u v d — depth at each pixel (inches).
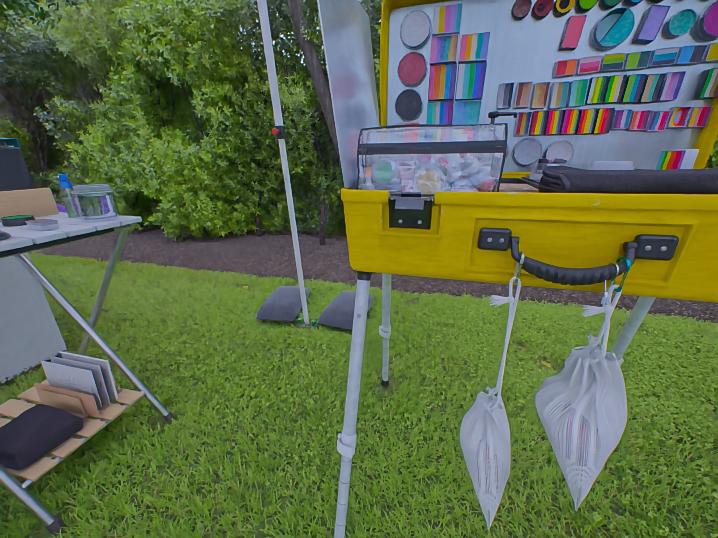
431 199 18.46
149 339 63.25
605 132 28.76
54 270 101.59
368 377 52.19
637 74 26.85
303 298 65.42
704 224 16.09
